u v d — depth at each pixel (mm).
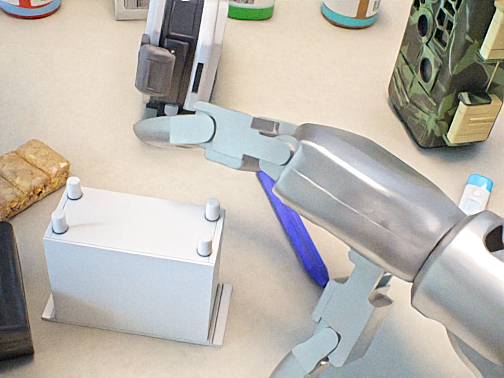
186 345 389
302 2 683
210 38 446
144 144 507
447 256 284
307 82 585
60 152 492
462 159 532
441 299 284
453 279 281
